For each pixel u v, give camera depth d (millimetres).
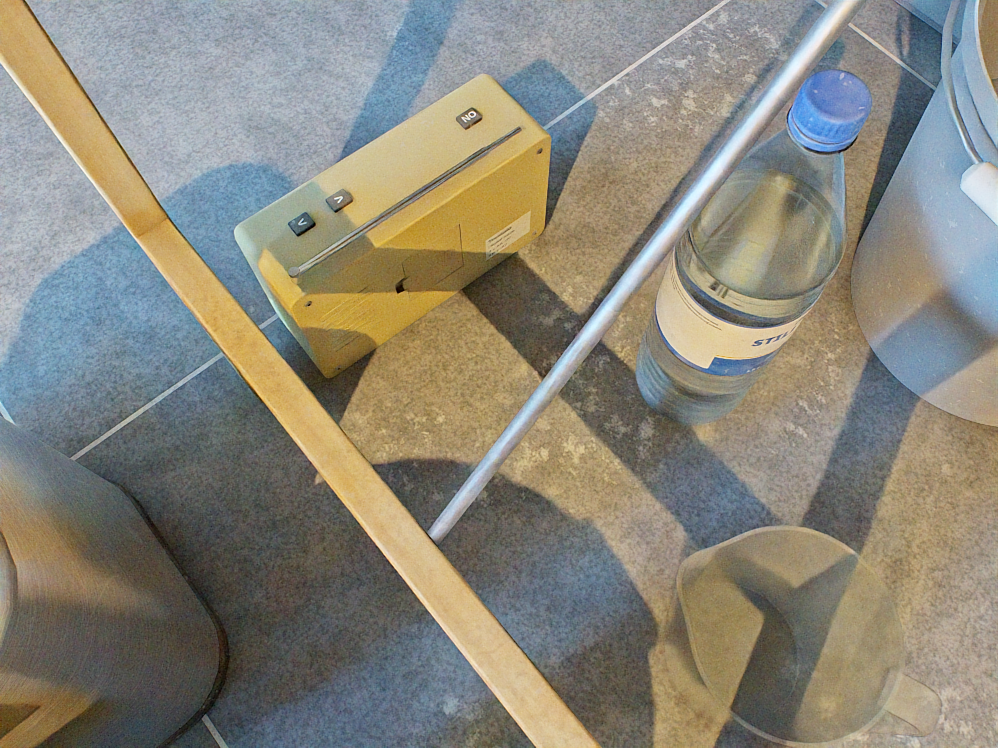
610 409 644
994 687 566
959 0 468
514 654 348
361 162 575
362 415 644
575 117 751
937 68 769
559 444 634
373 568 600
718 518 611
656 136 742
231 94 763
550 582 595
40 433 640
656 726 559
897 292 591
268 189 724
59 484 468
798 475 623
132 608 439
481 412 644
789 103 755
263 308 680
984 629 580
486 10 800
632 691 567
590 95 760
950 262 518
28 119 754
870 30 786
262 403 648
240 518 614
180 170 732
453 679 571
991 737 554
